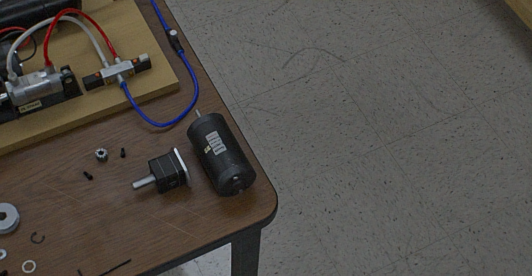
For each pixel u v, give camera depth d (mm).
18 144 1141
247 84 2154
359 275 1847
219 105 1206
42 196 1106
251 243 1216
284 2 2331
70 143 1158
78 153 1148
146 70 1216
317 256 1870
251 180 1104
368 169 2013
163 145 1162
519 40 2280
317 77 2176
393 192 1977
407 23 2302
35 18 1208
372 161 2027
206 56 2204
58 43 1240
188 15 2288
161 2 1323
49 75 1125
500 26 2308
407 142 2064
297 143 2050
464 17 2323
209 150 1094
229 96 2128
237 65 2190
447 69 2209
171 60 1253
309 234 1903
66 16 1169
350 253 1878
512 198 1980
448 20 2314
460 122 2107
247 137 2055
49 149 1150
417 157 2039
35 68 1210
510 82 2191
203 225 1090
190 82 1229
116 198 1109
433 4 2349
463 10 2339
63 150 1150
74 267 1048
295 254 1871
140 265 1053
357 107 2123
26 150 1148
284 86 2154
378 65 2208
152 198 1111
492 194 1984
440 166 2026
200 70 1244
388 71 2197
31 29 1104
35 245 1063
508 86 2183
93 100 1180
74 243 1067
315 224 1918
